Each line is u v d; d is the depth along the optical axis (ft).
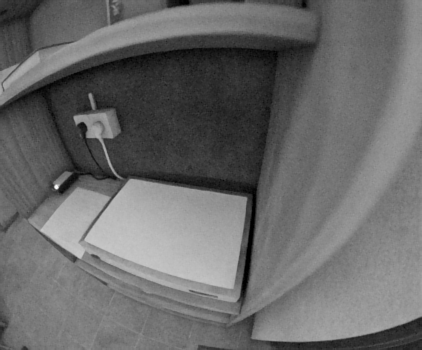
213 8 0.254
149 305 2.880
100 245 1.110
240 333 2.665
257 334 2.224
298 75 0.429
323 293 0.935
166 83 1.218
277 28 0.258
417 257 0.315
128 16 0.334
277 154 0.732
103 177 2.080
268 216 0.743
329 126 0.237
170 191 1.576
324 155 0.252
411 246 0.363
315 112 0.301
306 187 0.325
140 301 2.881
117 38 0.319
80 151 1.976
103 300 2.998
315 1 0.218
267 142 1.214
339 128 0.203
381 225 0.582
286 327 1.306
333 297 0.800
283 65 0.685
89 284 3.235
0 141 0.979
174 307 1.921
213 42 0.528
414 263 0.321
